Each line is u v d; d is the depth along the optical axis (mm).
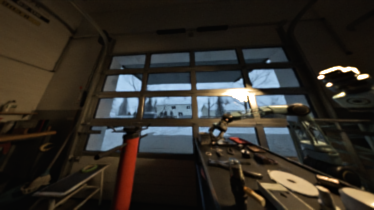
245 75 1119
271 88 1043
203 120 989
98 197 843
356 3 1091
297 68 1096
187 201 786
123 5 1766
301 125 543
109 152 378
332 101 998
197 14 1631
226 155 504
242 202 210
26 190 764
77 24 1776
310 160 531
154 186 837
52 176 933
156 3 1735
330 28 1273
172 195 805
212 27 1345
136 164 905
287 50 1191
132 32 1559
